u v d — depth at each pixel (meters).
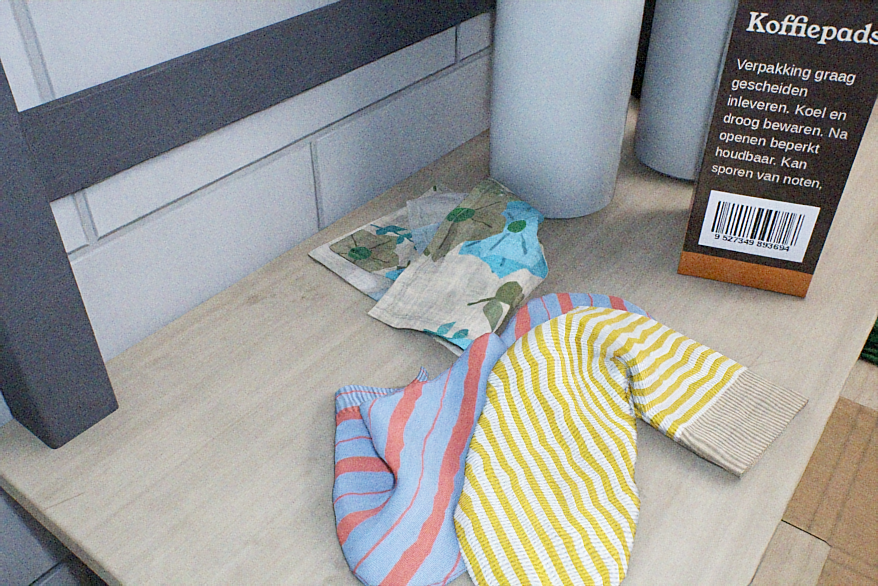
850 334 0.427
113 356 0.421
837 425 1.265
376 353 0.413
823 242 0.429
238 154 0.441
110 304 0.407
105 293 0.402
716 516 0.329
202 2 0.386
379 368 0.403
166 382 0.394
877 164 0.588
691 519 0.328
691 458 0.355
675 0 0.503
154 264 0.421
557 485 0.330
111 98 0.347
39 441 0.362
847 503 1.140
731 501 0.336
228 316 0.438
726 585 0.303
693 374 0.387
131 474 0.347
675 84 0.527
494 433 0.348
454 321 0.411
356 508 0.317
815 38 0.373
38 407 0.342
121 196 0.389
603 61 0.453
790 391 0.379
